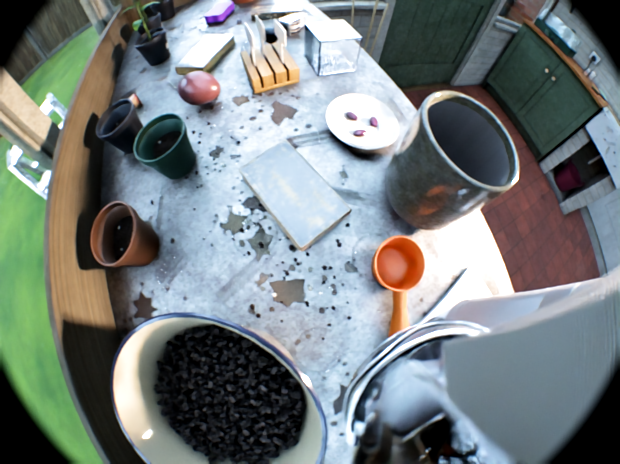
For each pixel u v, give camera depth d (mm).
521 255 1206
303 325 258
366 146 316
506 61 1306
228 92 367
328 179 316
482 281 276
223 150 328
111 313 241
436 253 288
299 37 430
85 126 273
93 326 195
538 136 1344
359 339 254
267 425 163
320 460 109
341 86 377
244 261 279
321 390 233
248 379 169
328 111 332
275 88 371
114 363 123
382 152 334
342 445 206
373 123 335
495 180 208
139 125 306
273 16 455
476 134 227
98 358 177
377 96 372
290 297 268
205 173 315
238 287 269
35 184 660
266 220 296
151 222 290
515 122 1567
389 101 370
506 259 1197
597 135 763
